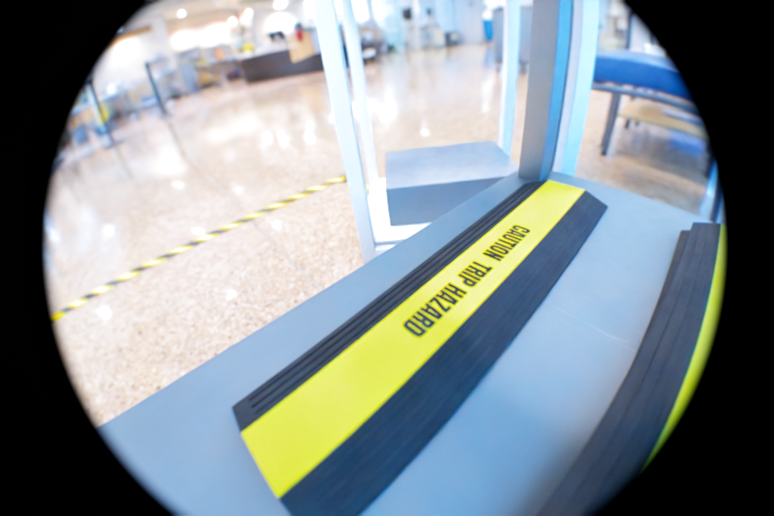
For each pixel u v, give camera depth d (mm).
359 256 874
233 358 273
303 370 242
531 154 471
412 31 10151
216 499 175
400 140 1727
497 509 158
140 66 8283
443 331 250
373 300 309
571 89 467
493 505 160
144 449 203
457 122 1903
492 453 185
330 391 219
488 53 6643
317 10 400
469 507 162
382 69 5636
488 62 4882
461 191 649
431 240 388
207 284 853
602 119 1706
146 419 226
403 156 794
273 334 292
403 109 2399
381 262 364
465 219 418
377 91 3354
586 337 245
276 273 856
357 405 208
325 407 209
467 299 276
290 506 161
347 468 179
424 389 217
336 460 181
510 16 665
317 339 282
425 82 3525
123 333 721
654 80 629
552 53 372
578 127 495
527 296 282
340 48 433
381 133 1895
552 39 362
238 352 278
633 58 657
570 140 510
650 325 238
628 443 149
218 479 187
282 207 1202
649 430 147
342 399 213
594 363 224
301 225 1064
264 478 187
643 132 1475
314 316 306
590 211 382
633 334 238
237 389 246
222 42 10794
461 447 192
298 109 3053
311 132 2152
